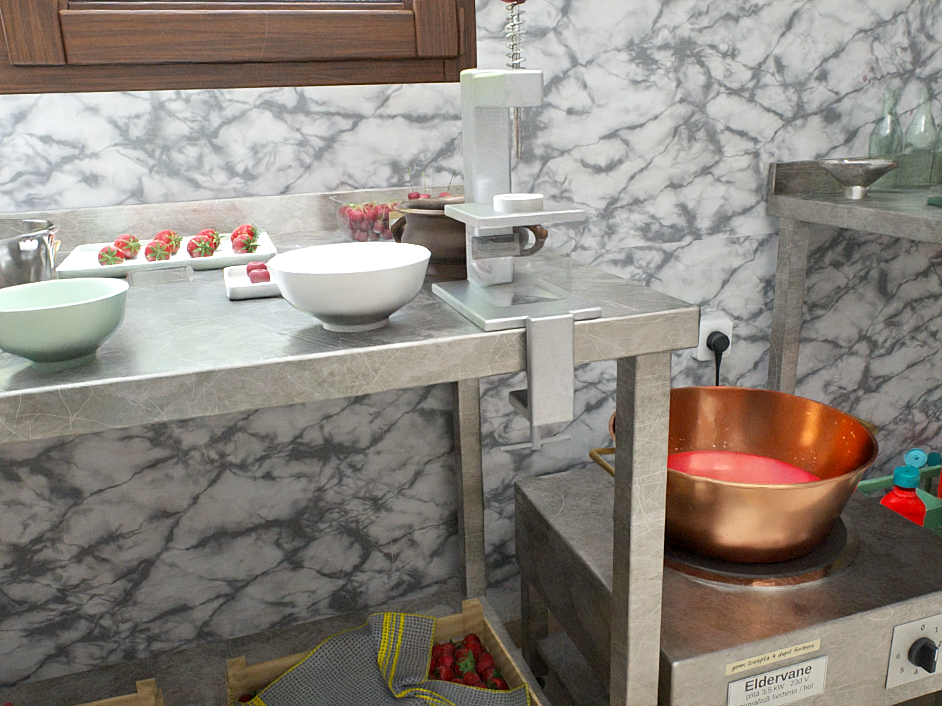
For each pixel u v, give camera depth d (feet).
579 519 4.223
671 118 4.734
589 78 4.508
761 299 5.296
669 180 4.842
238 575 4.658
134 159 3.892
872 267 5.518
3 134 3.693
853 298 5.540
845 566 3.683
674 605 3.477
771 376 5.284
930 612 3.511
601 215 4.762
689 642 3.237
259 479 4.539
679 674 3.133
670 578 3.674
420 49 4.105
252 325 2.354
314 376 2.066
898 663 3.531
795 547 3.645
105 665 4.551
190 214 3.961
